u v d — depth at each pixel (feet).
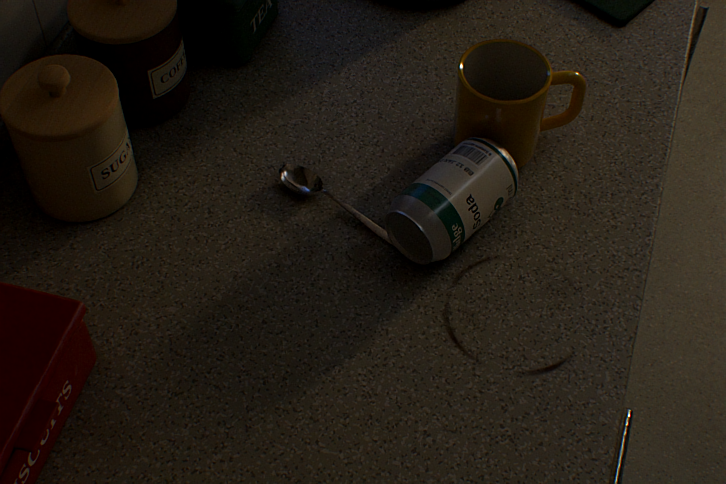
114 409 2.708
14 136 2.845
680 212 6.960
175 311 2.892
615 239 3.068
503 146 3.103
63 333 2.556
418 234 2.895
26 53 3.250
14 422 2.408
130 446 2.646
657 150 3.283
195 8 3.325
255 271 2.978
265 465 2.621
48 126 2.794
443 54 3.530
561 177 3.209
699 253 6.757
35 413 2.448
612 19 3.622
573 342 2.853
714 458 5.890
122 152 2.987
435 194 2.876
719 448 5.928
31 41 3.261
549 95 3.421
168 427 2.679
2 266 2.974
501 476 2.613
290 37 3.568
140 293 2.926
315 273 2.977
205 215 3.097
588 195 3.168
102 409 2.707
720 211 6.971
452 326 2.877
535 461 2.639
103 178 2.966
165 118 3.308
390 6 3.673
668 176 7.149
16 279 2.948
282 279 2.963
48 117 2.812
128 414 2.700
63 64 2.936
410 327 2.873
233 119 3.333
